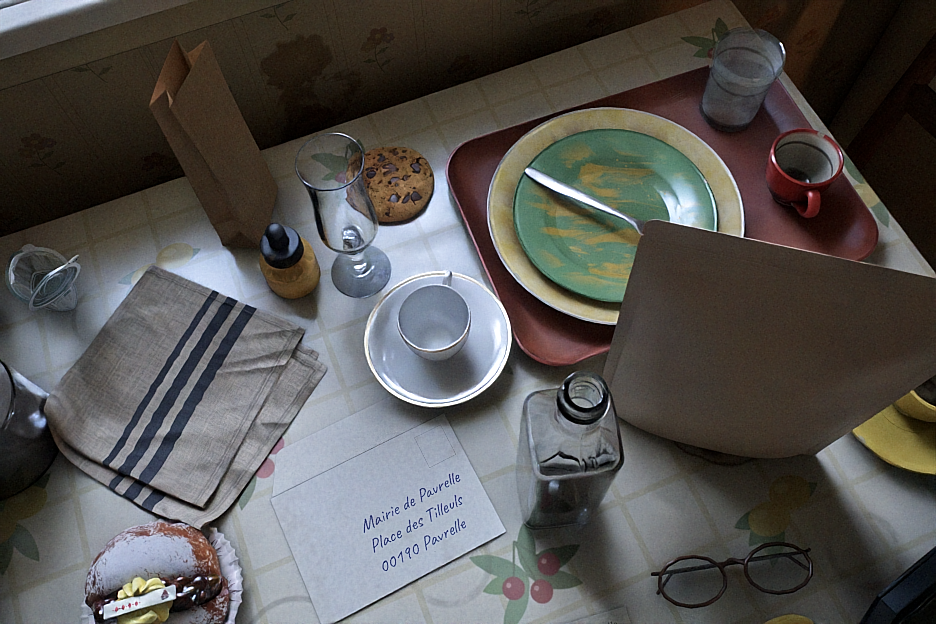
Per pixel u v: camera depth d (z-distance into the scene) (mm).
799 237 784
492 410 719
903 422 700
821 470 690
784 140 773
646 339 566
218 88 675
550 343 741
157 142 865
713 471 692
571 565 661
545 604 649
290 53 832
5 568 670
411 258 787
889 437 689
